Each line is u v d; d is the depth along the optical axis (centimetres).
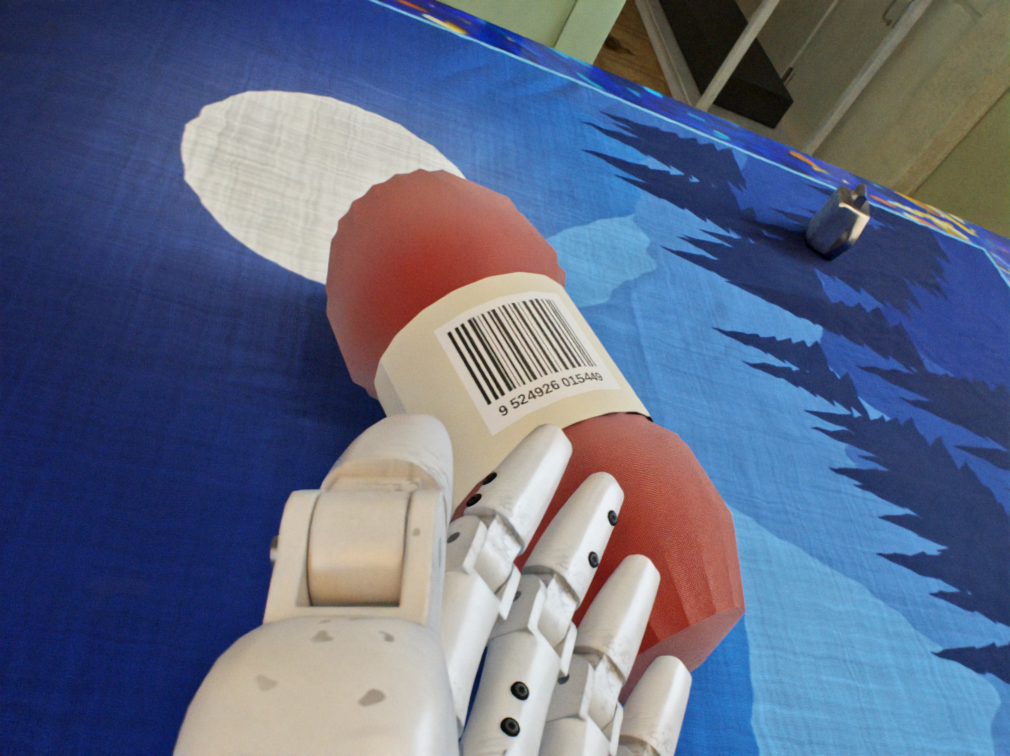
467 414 25.7
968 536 44.5
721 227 56.2
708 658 31.8
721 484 38.9
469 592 14.7
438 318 27.2
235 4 49.0
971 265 71.3
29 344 28.6
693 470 25.2
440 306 27.3
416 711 5.9
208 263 34.4
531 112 55.7
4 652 22.2
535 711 15.0
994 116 198.4
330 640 6.4
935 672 36.6
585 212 50.0
